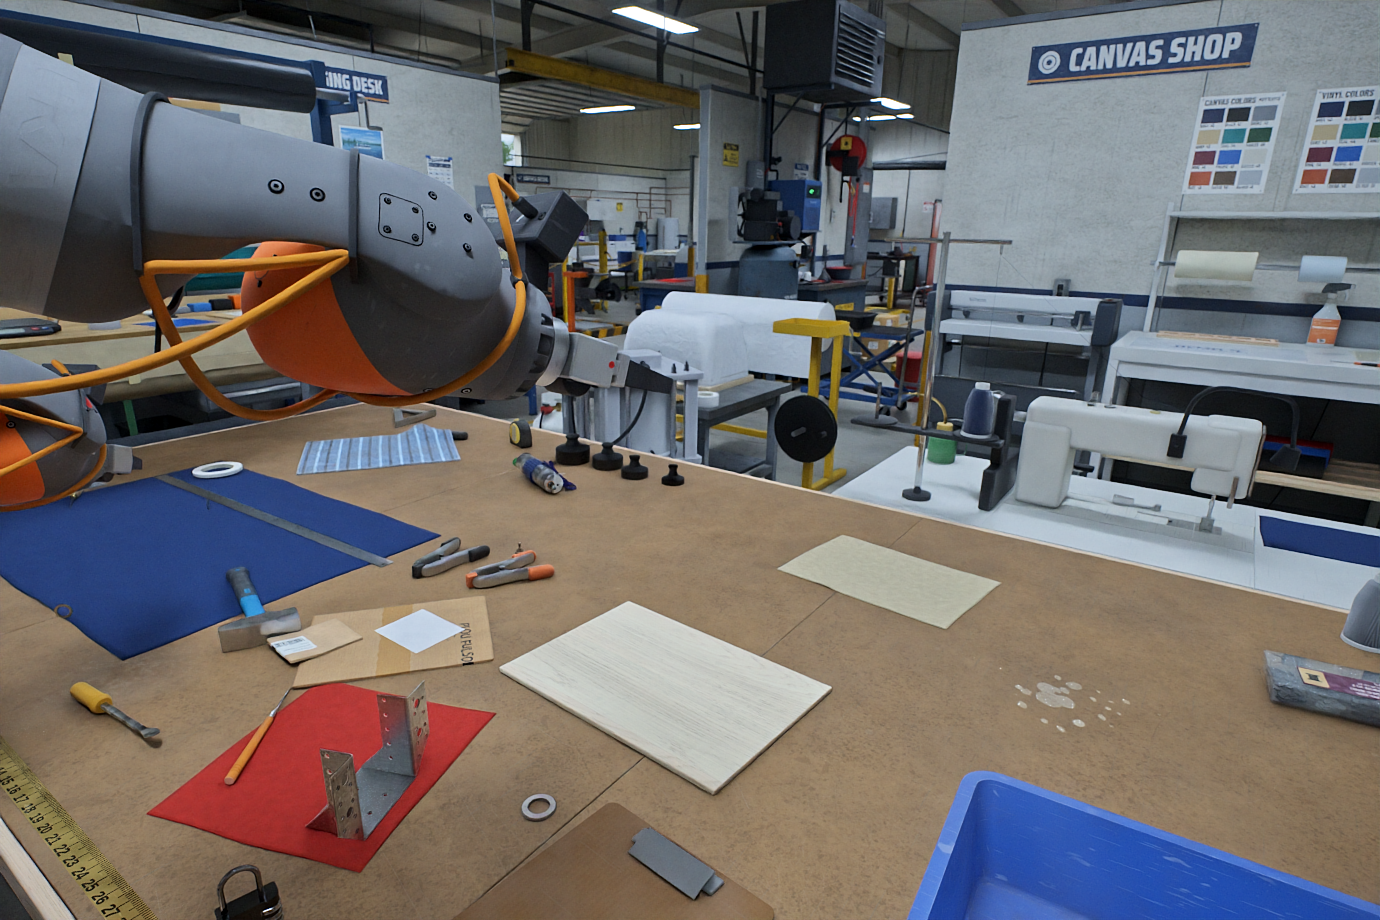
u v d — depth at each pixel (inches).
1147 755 38.69
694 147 739.76
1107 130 151.88
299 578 56.22
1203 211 141.37
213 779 36.10
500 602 53.22
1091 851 28.92
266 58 103.70
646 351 127.68
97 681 43.62
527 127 760.85
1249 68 137.40
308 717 40.68
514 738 39.32
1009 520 69.27
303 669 44.73
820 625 50.76
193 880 30.68
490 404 246.69
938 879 25.79
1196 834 33.70
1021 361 171.43
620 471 81.32
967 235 171.67
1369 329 136.45
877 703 42.59
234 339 98.82
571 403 153.47
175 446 87.94
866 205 336.25
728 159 252.84
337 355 19.75
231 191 16.56
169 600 52.81
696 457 127.23
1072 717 41.61
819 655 47.24
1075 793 36.03
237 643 46.79
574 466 82.76
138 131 15.77
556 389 26.02
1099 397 164.08
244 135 17.23
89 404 36.18
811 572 58.31
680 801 35.20
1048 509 72.09
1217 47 139.14
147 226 15.96
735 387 156.42
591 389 152.73
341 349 19.63
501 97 622.24
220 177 16.50
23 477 33.93
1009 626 50.96
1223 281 146.92
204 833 33.01
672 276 533.94
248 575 55.40
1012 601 54.35
